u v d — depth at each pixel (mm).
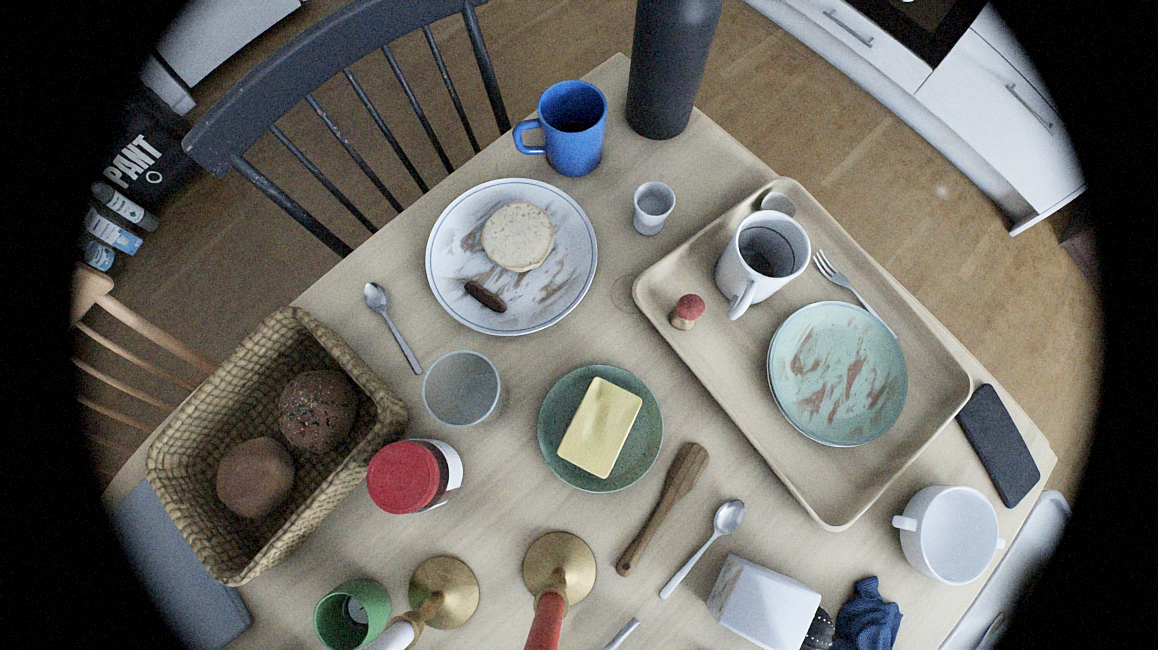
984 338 1294
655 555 472
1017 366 1269
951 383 510
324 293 550
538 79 1541
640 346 532
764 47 1589
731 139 610
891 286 522
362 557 469
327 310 544
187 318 1313
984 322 1308
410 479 401
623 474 487
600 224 574
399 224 574
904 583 459
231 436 496
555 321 519
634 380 506
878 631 423
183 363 1274
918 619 447
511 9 1638
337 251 689
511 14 1630
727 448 501
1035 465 481
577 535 477
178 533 449
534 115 618
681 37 441
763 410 507
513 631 451
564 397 511
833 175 1441
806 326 518
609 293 549
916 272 1351
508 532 478
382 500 395
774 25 1622
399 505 394
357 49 539
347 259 562
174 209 1420
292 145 561
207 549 401
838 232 544
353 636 428
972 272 1353
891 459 487
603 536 477
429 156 1458
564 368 525
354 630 437
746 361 522
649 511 484
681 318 491
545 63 1561
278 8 1566
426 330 537
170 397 1246
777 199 562
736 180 591
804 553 470
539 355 529
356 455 421
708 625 452
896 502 483
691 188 588
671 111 550
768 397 511
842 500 479
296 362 519
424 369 525
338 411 470
